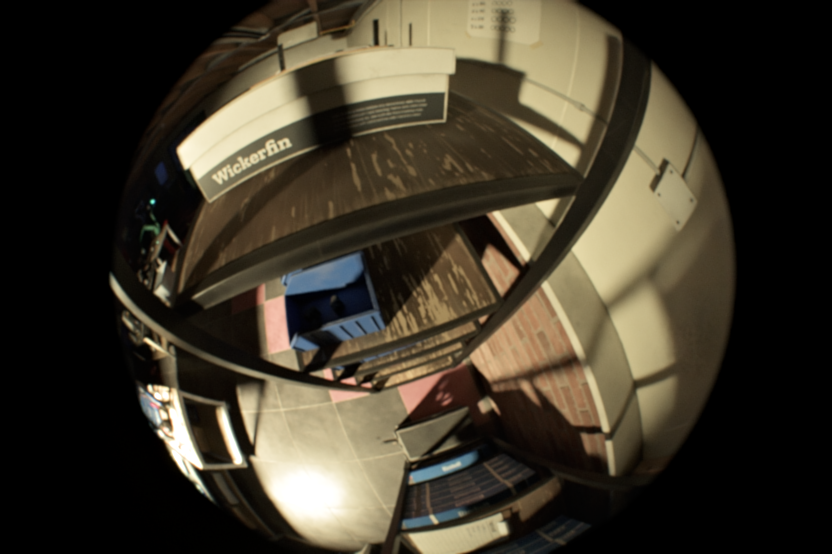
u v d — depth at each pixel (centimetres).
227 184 20.3
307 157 22.8
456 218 19.8
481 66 54.0
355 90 19.0
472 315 54.7
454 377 146.5
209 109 242.0
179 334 11.1
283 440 109.3
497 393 119.0
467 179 19.6
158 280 112.0
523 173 20.8
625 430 27.9
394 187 18.8
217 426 83.4
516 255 68.2
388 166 20.6
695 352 12.5
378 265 61.8
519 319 76.6
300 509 66.6
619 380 37.6
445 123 27.0
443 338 76.6
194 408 79.7
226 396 117.6
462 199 18.0
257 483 70.5
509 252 71.5
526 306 70.3
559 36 18.8
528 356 76.1
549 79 35.7
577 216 23.5
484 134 25.5
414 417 131.2
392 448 117.8
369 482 99.9
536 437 77.2
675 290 23.0
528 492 32.9
